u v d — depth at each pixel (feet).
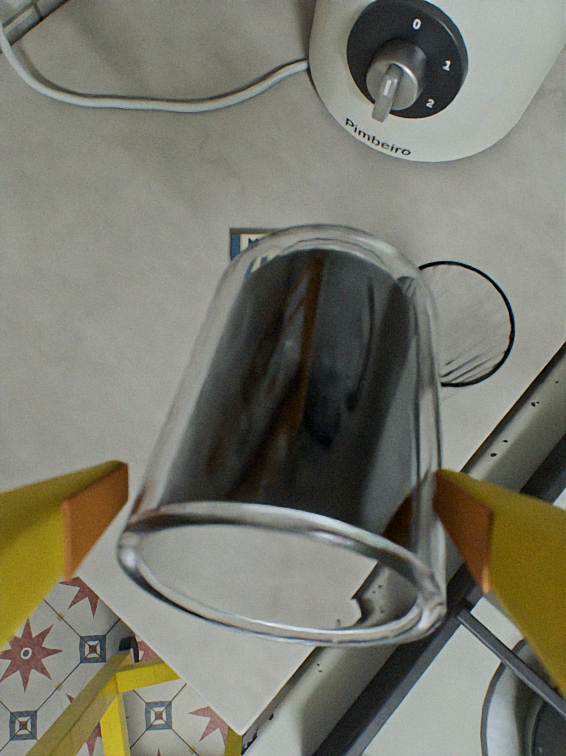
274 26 1.320
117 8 1.307
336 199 1.238
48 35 1.283
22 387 1.118
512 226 1.247
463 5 0.875
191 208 1.215
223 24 1.314
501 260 1.229
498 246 1.236
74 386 1.124
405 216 1.238
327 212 1.230
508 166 1.277
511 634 1.109
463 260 1.224
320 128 1.272
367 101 1.111
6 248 1.175
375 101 0.987
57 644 3.721
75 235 1.188
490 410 1.159
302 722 1.057
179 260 1.189
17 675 3.670
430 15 0.883
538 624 0.243
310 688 1.070
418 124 1.111
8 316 1.145
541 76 1.071
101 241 1.189
